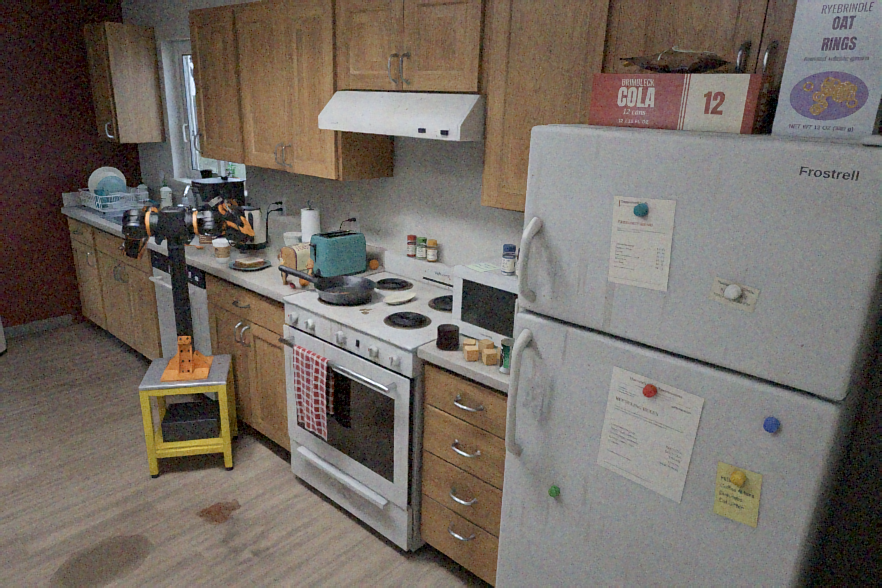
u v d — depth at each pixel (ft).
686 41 5.162
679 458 4.541
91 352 13.469
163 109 13.931
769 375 3.993
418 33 7.112
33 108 13.400
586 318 4.826
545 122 6.221
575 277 4.814
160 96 13.841
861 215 3.475
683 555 4.696
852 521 6.092
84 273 13.947
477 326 6.931
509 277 6.573
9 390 11.667
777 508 4.141
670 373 4.451
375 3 7.428
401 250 9.638
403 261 9.352
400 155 9.211
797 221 3.696
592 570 5.323
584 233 4.679
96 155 14.574
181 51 13.436
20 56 13.009
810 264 3.699
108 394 11.653
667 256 4.274
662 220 4.246
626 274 4.512
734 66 4.955
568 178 4.670
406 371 6.935
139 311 12.216
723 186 3.936
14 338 14.061
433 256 8.951
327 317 7.702
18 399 11.346
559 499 5.402
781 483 4.088
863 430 5.857
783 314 3.859
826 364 3.756
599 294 4.704
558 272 4.909
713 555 4.529
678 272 4.253
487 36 6.538
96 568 7.422
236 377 10.014
